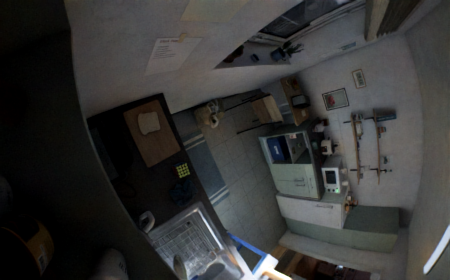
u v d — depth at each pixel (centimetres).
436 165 55.8
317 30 97.3
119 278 8.8
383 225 123.3
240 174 217.4
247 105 242.4
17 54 6.4
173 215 71.3
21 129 8.1
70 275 8.5
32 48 8.2
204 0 23.7
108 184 15.4
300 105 176.6
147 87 59.4
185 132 175.9
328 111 190.5
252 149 237.3
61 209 10.8
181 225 71.6
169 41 34.4
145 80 51.7
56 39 10.7
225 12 30.4
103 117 56.9
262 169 246.2
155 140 70.0
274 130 249.3
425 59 49.3
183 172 70.5
